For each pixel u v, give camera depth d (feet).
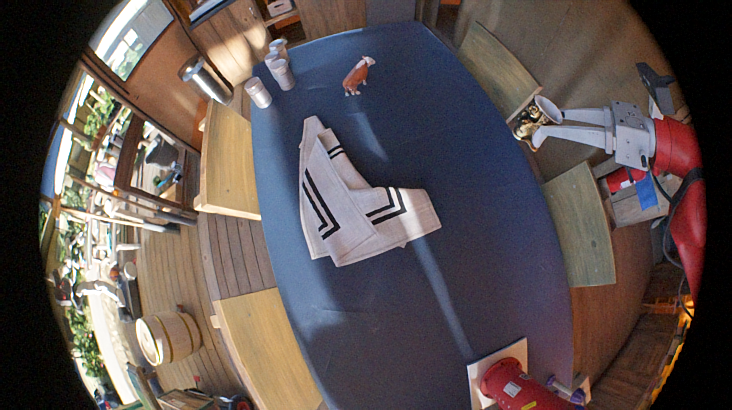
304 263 1.451
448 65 1.768
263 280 3.929
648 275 2.896
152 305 3.856
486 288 1.351
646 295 2.536
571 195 1.427
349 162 1.527
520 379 0.889
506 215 1.445
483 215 1.456
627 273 3.220
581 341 3.099
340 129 1.648
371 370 1.276
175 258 4.123
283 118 1.713
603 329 3.008
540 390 0.677
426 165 1.550
